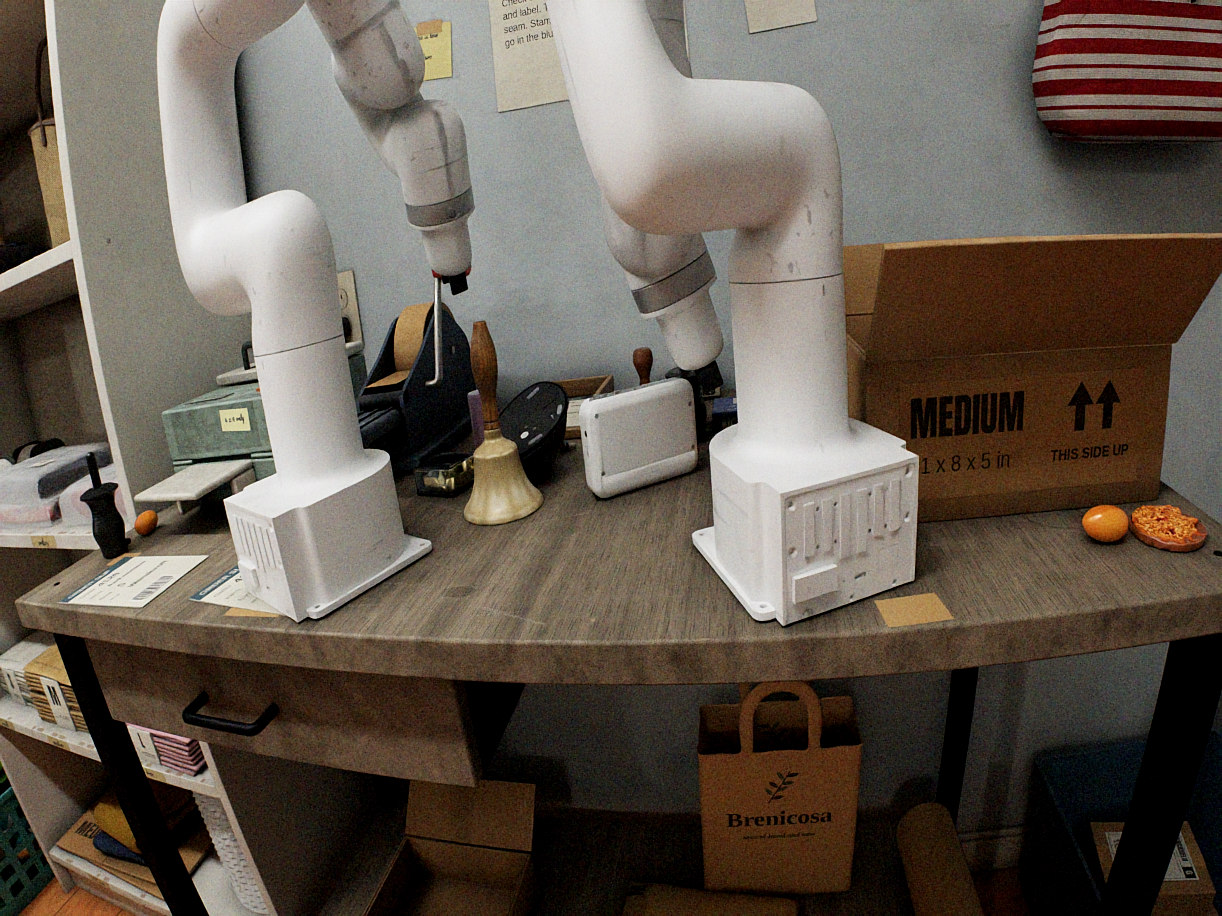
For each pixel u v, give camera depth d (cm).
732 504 42.0
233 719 54.9
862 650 37.4
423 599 48.9
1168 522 38.3
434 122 61.5
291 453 49.4
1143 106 62.9
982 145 80.7
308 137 100.2
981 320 40.8
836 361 40.5
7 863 111.9
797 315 39.1
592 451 61.0
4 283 73.8
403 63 56.0
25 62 82.9
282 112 99.9
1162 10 60.3
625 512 59.2
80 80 66.4
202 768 93.2
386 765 51.6
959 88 79.4
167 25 45.1
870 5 79.2
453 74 93.2
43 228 112.9
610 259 96.0
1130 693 95.2
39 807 117.7
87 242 69.6
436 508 66.7
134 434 77.6
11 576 119.0
